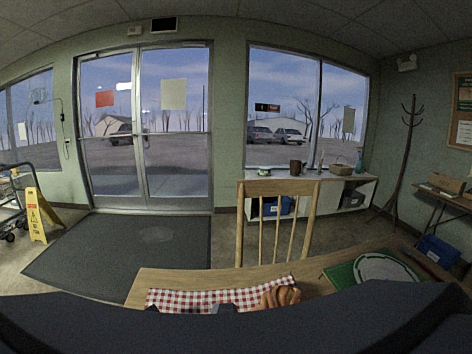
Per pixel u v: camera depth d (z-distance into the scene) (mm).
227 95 1590
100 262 1014
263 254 1313
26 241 920
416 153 1303
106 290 793
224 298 276
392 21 798
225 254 1309
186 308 247
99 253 1105
